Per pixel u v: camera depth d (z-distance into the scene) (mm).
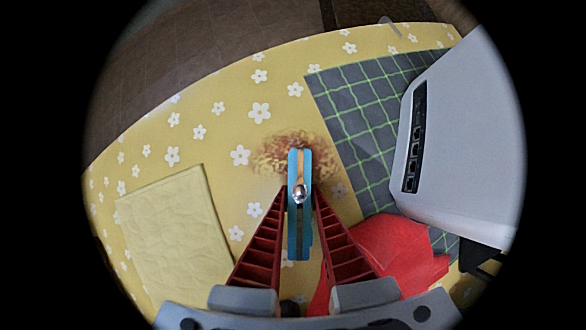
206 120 198
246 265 74
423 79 155
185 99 199
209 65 981
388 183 198
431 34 224
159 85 960
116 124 925
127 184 186
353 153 199
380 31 217
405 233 175
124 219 177
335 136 200
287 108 202
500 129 61
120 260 173
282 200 134
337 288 58
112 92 944
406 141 177
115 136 917
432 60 217
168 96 956
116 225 179
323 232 97
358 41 214
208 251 181
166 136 194
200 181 187
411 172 160
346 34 214
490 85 67
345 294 55
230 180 193
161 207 183
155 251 176
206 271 178
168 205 183
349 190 197
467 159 87
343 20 554
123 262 173
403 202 157
